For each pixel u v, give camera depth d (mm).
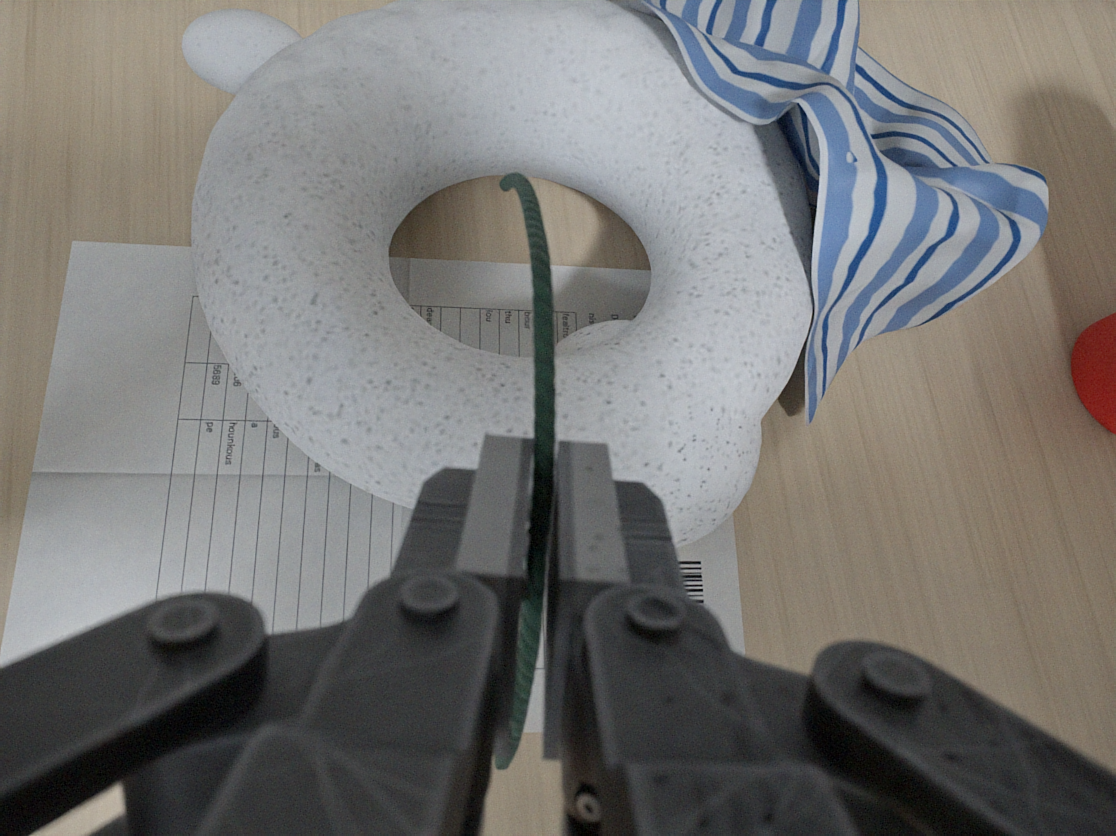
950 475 305
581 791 69
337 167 233
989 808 52
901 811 56
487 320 296
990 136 357
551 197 315
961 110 360
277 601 256
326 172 230
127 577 252
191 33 255
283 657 67
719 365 219
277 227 218
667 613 66
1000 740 58
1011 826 50
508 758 136
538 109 265
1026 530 302
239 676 59
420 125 254
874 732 57
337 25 253
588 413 208
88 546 253
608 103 260
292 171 226
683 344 220
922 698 60
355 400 205
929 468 304
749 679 69
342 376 205
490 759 71
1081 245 347
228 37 252
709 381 217
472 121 263
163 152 297
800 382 307
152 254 284
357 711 55
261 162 226
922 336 321
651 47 259
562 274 306
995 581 295
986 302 331
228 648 60
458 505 95
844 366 312
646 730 56
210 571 256
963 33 374
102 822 232
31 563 249
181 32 313
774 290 231
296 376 208
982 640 287
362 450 207
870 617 284
